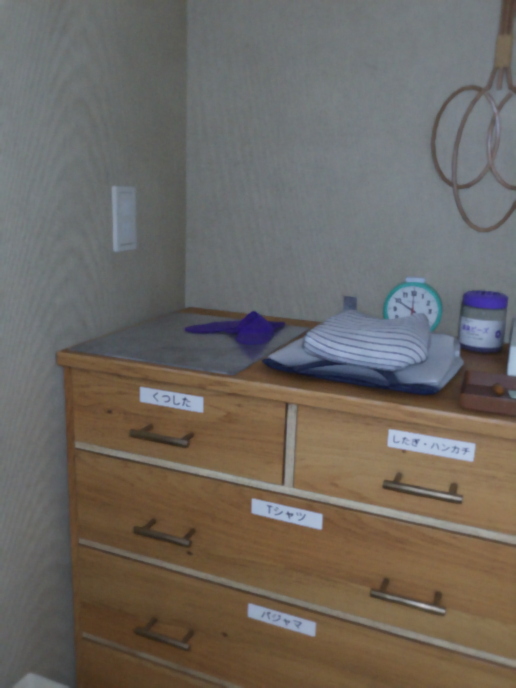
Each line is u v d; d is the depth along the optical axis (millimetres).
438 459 862
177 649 1110
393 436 879
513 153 1161
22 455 1047
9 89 928
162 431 1027
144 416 1034
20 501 1056
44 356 1066
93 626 1177
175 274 1429
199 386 966
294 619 1004
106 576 1138
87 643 1192
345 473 919
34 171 993
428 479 873
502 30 1110
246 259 1405
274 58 1291
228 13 1307
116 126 1168
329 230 1321
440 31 1166
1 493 1013
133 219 1240
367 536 926
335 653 989
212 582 1056
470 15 1142
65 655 1224
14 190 960
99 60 1102
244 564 1019
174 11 1296
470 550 872
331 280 1341
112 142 1163
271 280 1393
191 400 993
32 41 957
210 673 1093
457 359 1041
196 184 1413
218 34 1324
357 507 927
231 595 1042
